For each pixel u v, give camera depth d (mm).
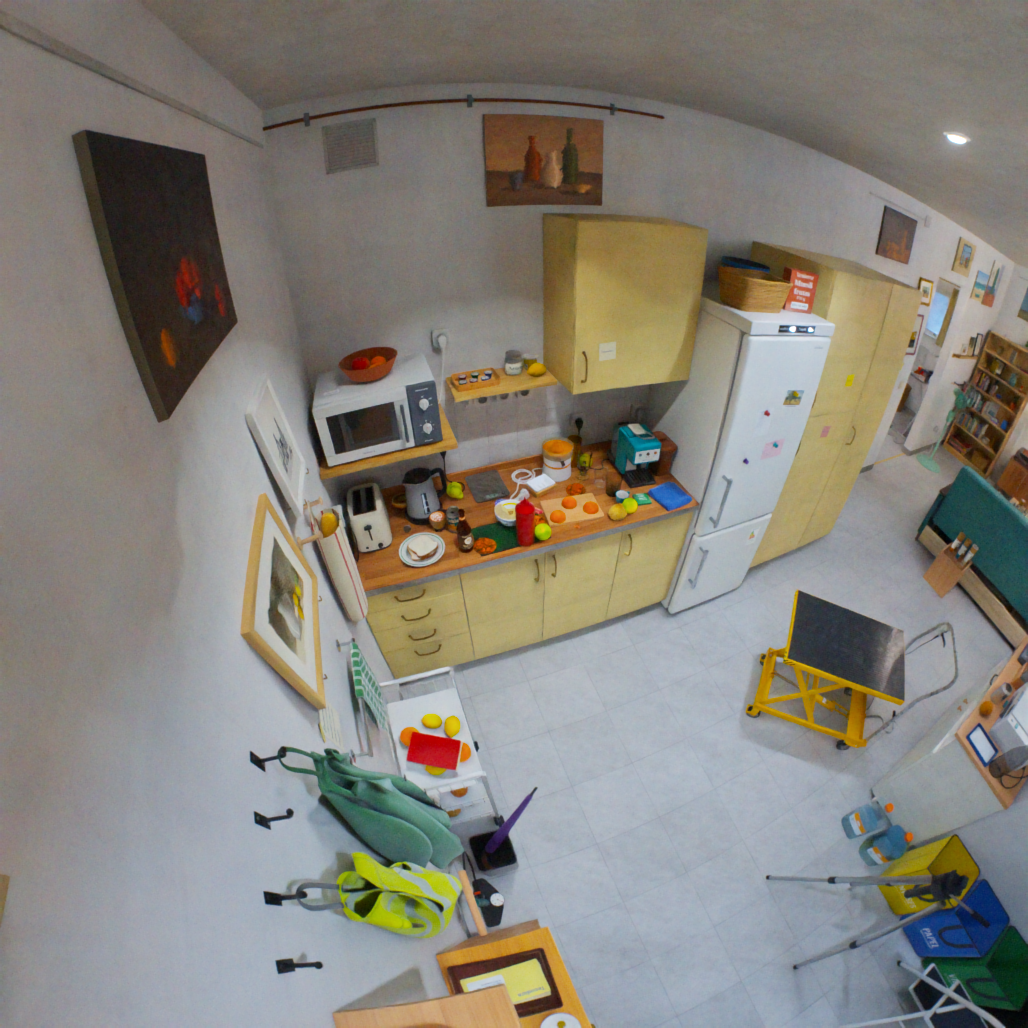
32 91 136
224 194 706
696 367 1902
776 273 1841
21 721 154
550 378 1914
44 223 199
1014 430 3320
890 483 3724
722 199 1710
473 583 2005
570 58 863
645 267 1545
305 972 326
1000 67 253
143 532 389
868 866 1381
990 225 1505
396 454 1686
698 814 1802
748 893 1446
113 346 345
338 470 1626
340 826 712
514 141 1334
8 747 136
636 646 2583
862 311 1686
